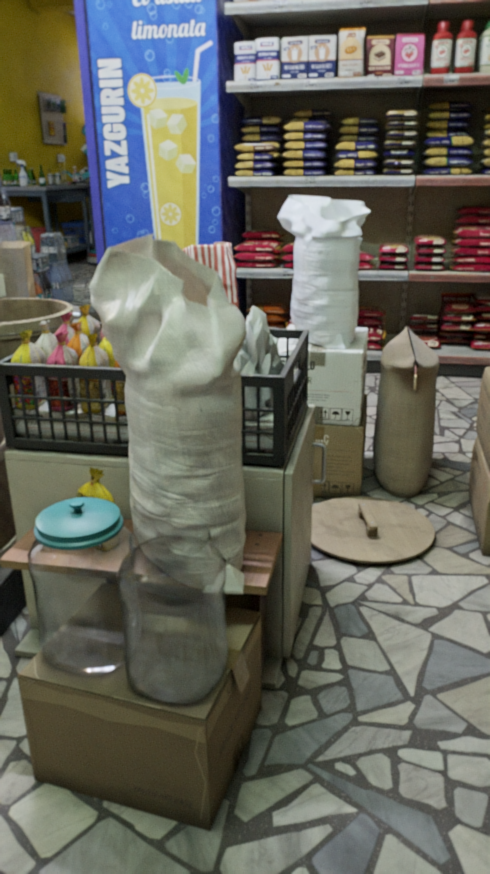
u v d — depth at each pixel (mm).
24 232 5278
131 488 1212
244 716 1230
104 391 1375
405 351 2120
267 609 1422
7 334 1691
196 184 3299
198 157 3252
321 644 1531
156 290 1072
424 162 3152
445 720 1318
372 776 1198
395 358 2107
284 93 3392
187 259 1100
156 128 3241
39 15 7421
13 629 1591
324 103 3486
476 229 3186
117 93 3218
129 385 1125
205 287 1115
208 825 1097
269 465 1325
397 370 2071
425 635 1557
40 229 6953
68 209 8370
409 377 2068
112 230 3459
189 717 1027
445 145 3067
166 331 1048
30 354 1368
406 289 3725
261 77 3121
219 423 1066
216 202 3311
